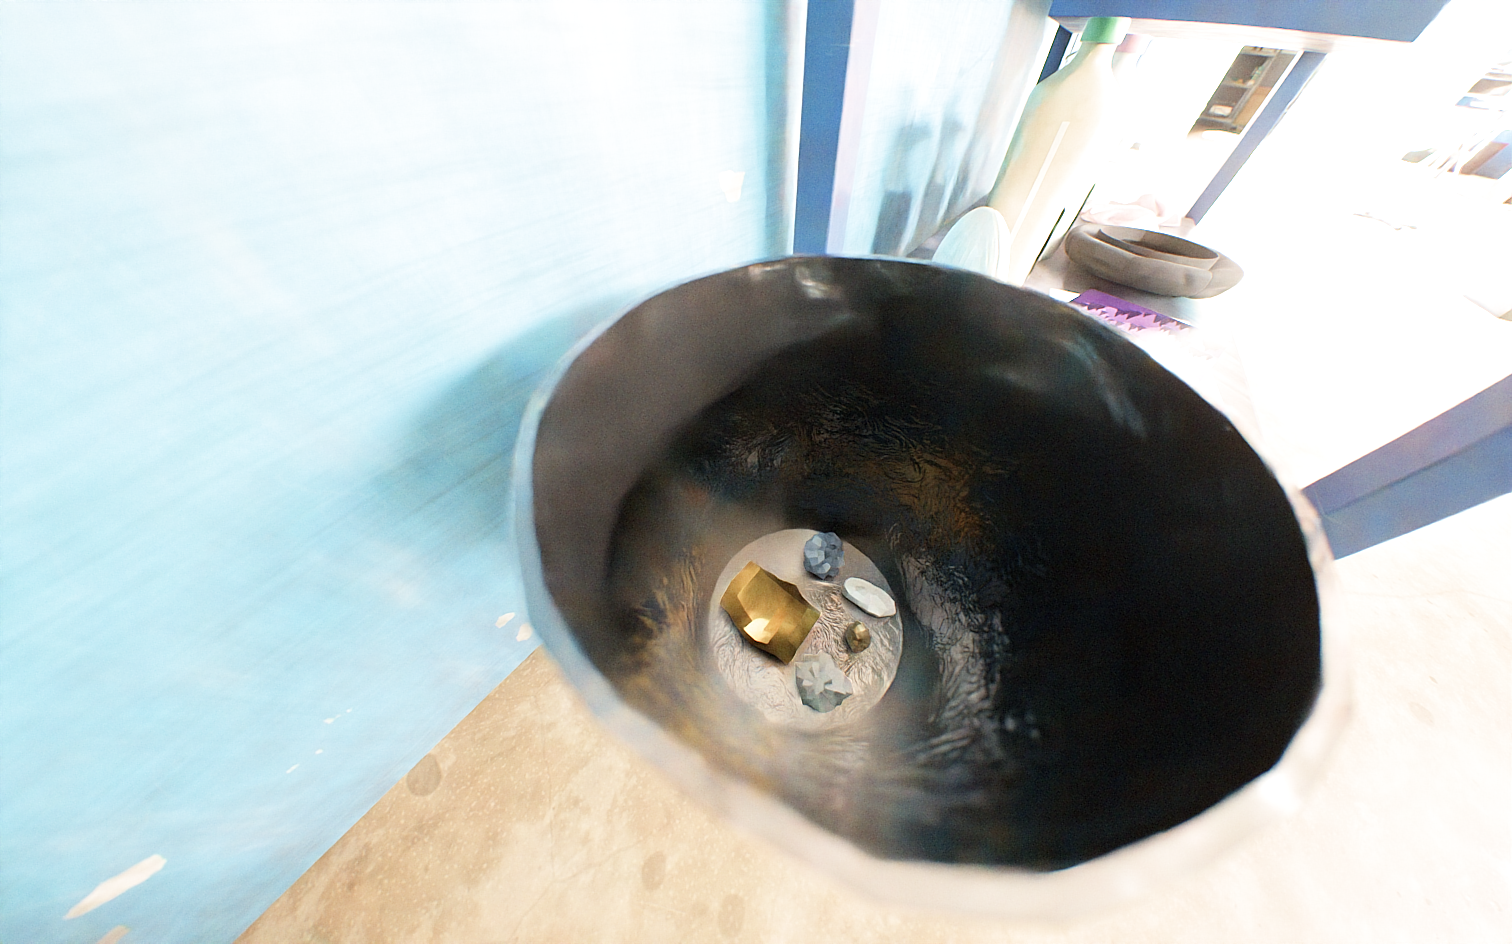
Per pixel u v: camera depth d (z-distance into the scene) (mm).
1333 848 278
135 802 170
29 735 130
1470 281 1201
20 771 131
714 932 269
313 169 135
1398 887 257
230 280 131
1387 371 767
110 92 92
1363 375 754
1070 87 381
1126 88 479
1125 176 2111
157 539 144
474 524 274
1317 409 673
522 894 281
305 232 142
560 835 306
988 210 389
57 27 81
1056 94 390
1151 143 3227
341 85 130
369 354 179
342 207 147
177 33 96
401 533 233
